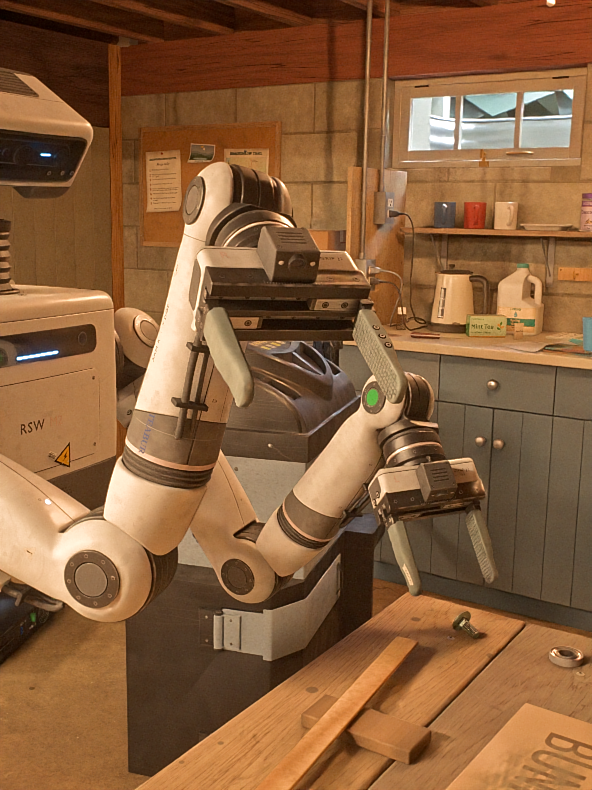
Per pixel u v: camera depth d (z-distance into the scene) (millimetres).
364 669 876
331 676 862
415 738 740
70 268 4325
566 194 3396
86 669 2743
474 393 3079
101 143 4398
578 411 2899
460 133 3699
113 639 2937
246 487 2132
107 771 2246
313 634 2200
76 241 4337
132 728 2216
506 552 3099
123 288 4632
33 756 2303
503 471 3063
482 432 3084
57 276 4264
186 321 712
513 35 3416
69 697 2584
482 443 3056
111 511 749
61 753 2317
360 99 3789
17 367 993
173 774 708
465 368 3084
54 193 1055
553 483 2977
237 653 2098
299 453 2076
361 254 3390
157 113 4368
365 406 1050
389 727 755
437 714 805
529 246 3499
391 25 3669
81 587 758
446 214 3500
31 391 1012
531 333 3344
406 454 1006
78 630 2996
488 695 832
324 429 2192
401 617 990
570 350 2902
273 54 3979
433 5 3626
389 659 862
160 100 4347
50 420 1042
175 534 763
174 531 760
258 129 4060
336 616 2439
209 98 4193
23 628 2900
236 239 647
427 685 848
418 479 993
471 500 1004
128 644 2180
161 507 743
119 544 753
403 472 995
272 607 2056
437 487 971
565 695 834
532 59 3391
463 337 3249
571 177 3384
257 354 2183
